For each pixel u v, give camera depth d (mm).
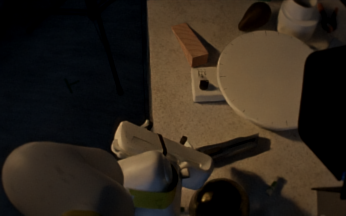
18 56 2056
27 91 1955
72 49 2088
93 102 1940
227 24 1223
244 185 979
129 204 409
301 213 946
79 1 2256
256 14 1176
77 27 2161
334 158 455
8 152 1792
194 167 812
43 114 1897
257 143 1011
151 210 674
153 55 1155
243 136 1043
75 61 2052
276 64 1092
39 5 2236
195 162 847
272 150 1027
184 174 768
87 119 1895
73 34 2137
